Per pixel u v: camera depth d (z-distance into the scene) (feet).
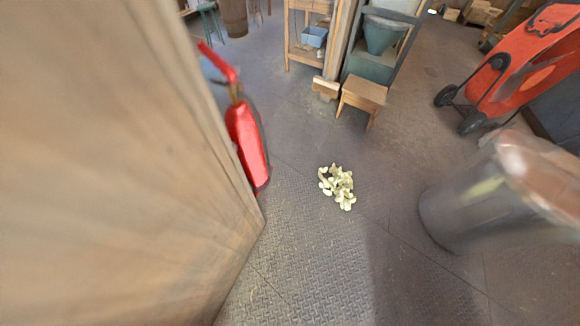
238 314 2.105
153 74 0.523
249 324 2.044
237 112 1.217
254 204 1.917
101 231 0.522
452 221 2.105
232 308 2.143
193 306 1.372
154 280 0.842
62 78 0.332
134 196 0.601
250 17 9.940
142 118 0.539
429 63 5.971
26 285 0.372
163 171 0.688
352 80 3.746
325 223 2.746
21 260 0.352
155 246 0.778
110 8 0.368
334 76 3.961
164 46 0.523
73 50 0.334
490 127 3.912
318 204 2.940
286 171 3.363
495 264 2.203
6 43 0.255
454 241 2.162
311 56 4.961
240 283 2.307
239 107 1.202
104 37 0.378
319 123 4.138
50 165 0.357
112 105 0.446
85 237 0.479
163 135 0.633
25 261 0.359
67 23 0.311
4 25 0.248
